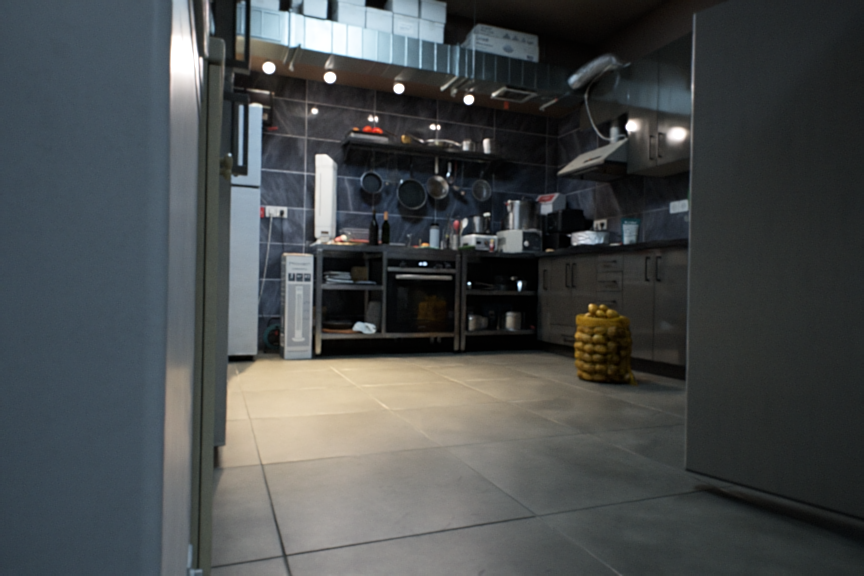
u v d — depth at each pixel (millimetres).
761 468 1407
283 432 2036
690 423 1552
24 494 295
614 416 2401
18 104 293
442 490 1485
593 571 1075
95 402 306
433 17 4129
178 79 380
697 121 1550
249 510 1331
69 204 301
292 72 4549
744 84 1454
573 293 4362
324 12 3798
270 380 3130
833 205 1294
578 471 1663
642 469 1695
